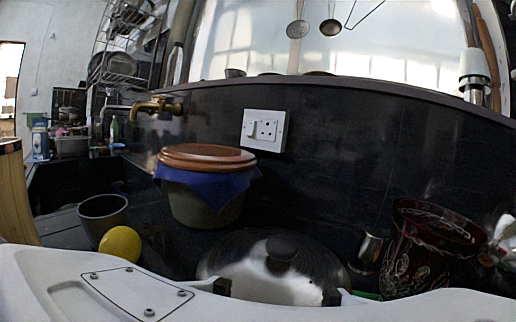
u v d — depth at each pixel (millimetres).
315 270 168
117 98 885
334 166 339
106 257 55
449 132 219
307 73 347
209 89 470
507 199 100
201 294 54
